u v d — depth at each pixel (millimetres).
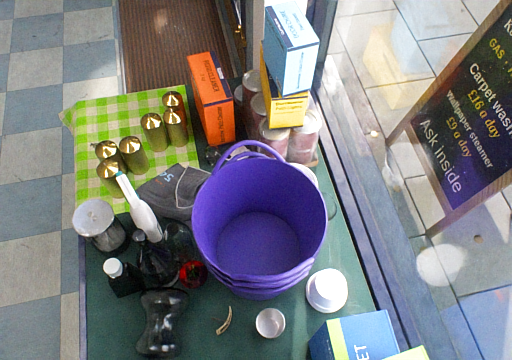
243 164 1000
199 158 1380
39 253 1826
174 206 1247
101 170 1185
